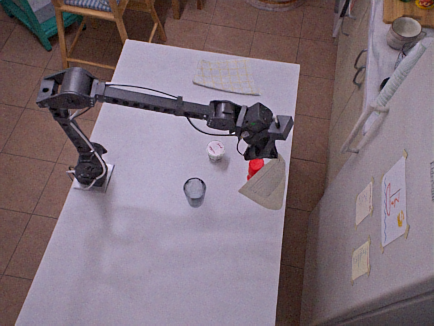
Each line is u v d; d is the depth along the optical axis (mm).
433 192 850
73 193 1488
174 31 2896
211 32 2898
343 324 1505
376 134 1293
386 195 1100
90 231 1422
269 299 1325
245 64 1783
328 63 2778
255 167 1378
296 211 2272
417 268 860
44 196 2294
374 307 1139
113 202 1474
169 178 1522
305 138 2497
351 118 1874
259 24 2940
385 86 1412
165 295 1326
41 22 2690
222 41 2860
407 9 1725
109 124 1630
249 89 1698
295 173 2383
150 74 1753
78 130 1177
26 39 2828
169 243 1405
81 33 2867
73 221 1439
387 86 1394
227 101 1098
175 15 2915
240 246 1404
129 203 1472
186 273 1359
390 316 1194
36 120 2527
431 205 848
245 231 1429
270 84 1737
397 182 1042
